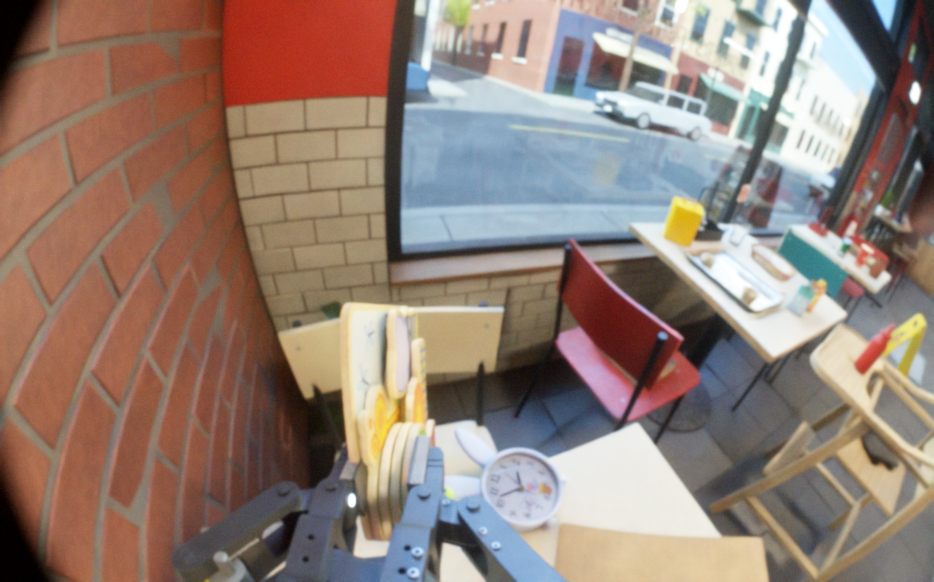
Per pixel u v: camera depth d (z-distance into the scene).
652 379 0.753
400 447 0.145
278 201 0.708
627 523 0.416
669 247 1.178
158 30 0.211
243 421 0.543
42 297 0.090
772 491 1.202
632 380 1.021
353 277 0.938
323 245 0.837
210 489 0.331
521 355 1.519
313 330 0.500
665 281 1.680
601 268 1.401
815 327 0.960
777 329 0.900
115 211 0.207
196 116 0.397
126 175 0.224
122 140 0.202
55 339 0.103
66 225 0.123
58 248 0.113
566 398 1.483
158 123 0.279
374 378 0.159
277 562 0.078
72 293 0.134
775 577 0.872
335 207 0.798
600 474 0.477
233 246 0.621
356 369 0.133
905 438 1.504
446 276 1.065
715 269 1.120
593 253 1.371
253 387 0.640
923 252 4.498
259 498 0.085
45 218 0.092
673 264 1.101
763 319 0.928
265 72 0.523
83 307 0.150
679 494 0.463
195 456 0.322
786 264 1.345
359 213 0.839
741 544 0.391
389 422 0.163
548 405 1.434
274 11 0.453
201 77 0.381
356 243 0.884
